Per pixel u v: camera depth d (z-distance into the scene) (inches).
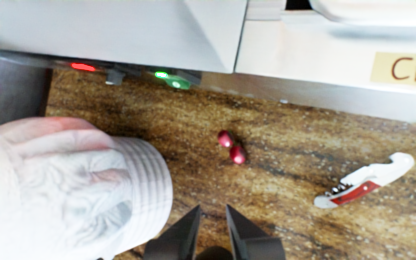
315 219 14.40
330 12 6.10
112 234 12.87
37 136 13.01
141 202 15.95
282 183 15.33
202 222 17.50
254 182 16.09
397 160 12.37
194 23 6.10
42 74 29.49
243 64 7.88
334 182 14.10
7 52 15.83
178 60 8.20
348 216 13.69
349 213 13.68
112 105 21.93
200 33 6.41
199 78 10.61
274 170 15.59
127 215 14.17
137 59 9.19
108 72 11.66
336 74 6.71
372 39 6.39
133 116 20.81
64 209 11.24
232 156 15.87
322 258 14.12
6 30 10.89
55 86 25.62
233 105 17.04
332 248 13.93
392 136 13.05
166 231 6.90
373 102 8.03
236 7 7.37
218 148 17.32
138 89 20.76
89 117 23.12
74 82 24.36
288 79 7.36
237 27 7.65
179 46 7.35
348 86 6.68
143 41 7.78
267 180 15.74
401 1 5.47
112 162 14.10
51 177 11.41
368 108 9.28
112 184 13.06
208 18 6.28
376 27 6.37
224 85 11.11
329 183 14.20
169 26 6.57
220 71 7.95
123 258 20.36
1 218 10.54
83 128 15.05
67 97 24.67
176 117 18.97
